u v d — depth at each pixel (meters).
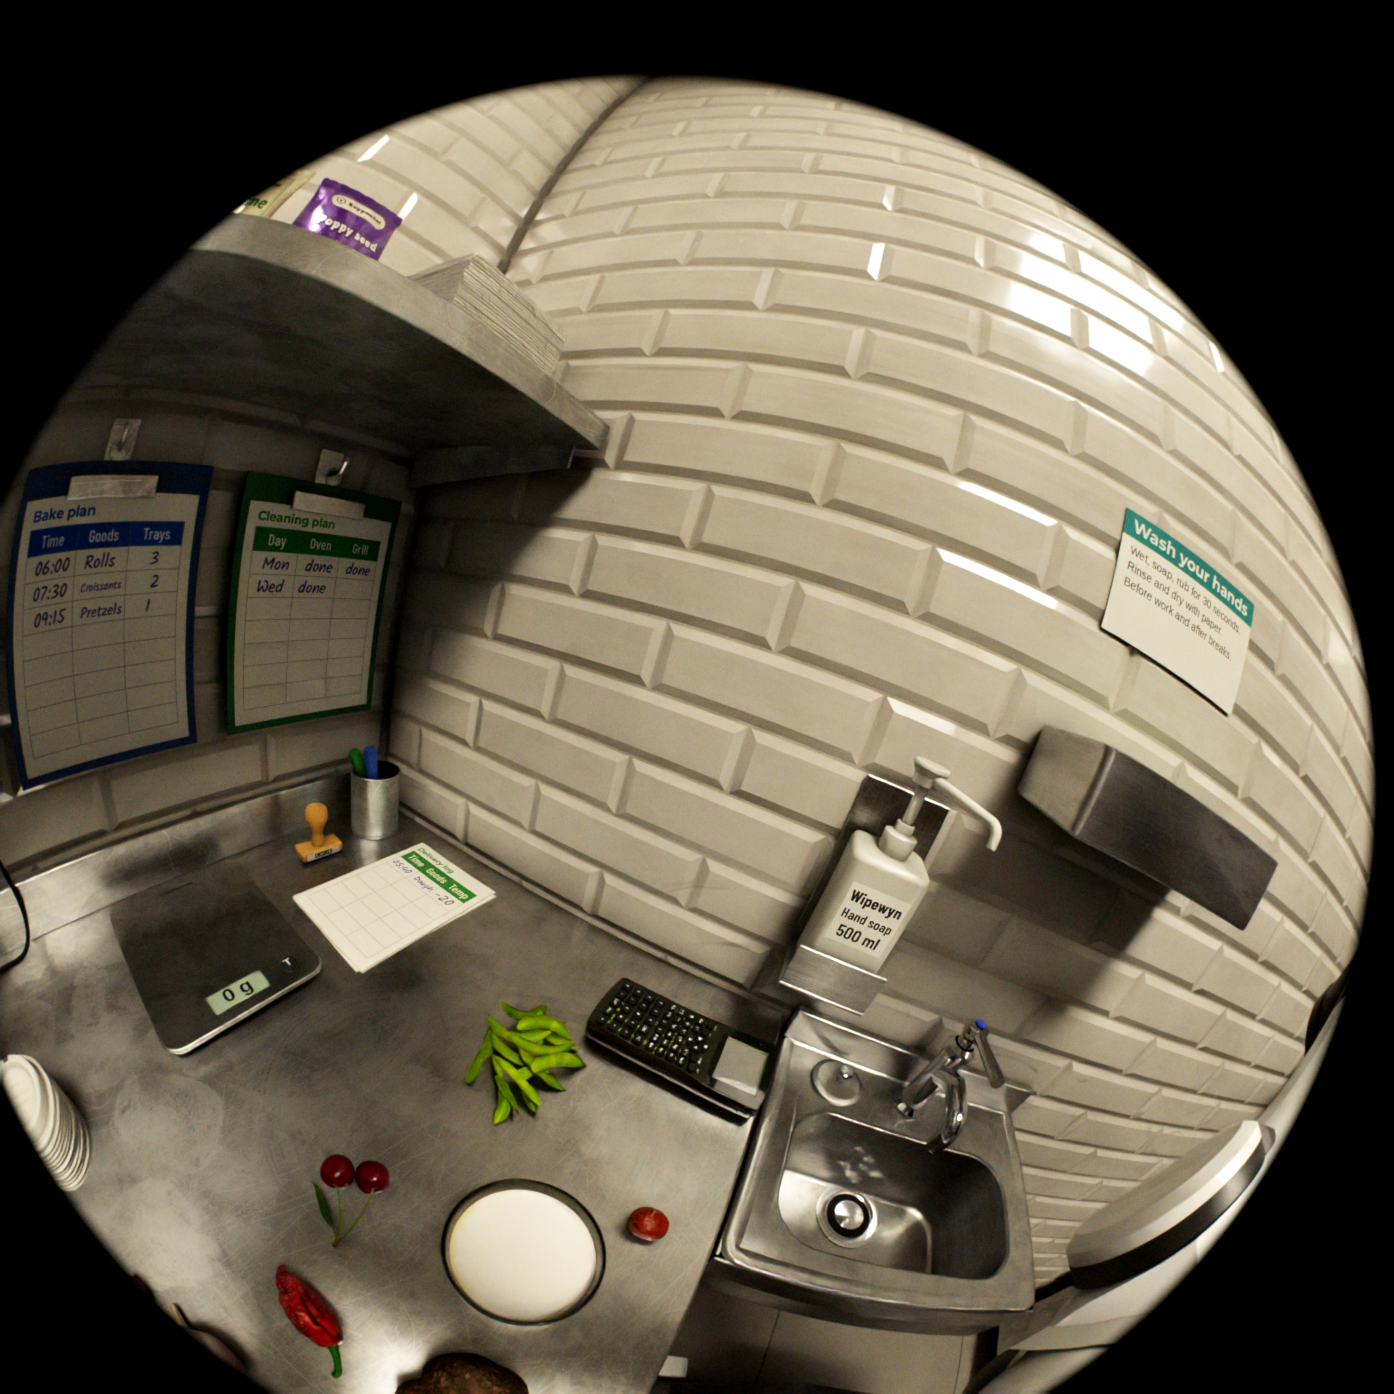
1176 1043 0.304
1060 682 0.317
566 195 0.305
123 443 0.139
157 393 0.149
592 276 0.351
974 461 0.291
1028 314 0.203
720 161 0.225
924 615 0.354
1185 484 0.192
